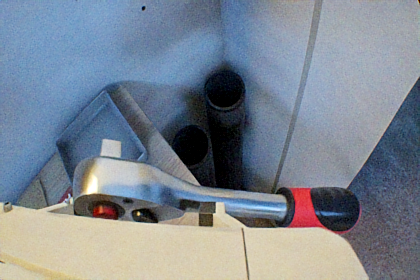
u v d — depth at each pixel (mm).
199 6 523
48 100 396
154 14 458
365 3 252
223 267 73
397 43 238
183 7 495
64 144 438
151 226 97
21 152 402
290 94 537
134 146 409
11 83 320
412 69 235
